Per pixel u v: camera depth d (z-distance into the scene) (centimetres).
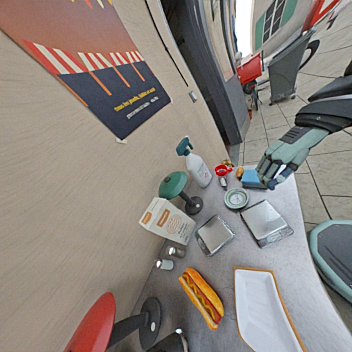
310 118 12.0
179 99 60.7
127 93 36.1
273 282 17.4
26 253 18.1
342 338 14.8
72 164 24.5
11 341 18.2
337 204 69.4
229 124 177.3
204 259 32.7
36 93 19.8
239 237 31.2
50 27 22.3
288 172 14.5
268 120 190.8
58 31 23.0
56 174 21.8
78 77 24.6
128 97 36.5
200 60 117.4
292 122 149.5
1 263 16.9
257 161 147.7
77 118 25.1
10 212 17.2
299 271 18.8
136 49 38.3
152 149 44.9
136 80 38.8
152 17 45.1
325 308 15.9
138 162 39.8
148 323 25.8
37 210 19.2
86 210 26.5
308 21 209.3
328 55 216.5
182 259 36.7
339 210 67.2
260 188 37.2
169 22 138.4
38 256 19.0
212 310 19.8
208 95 212.2
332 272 44.8
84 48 25.9
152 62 45.4
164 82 51.5
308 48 226.9
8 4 19.8
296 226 23.8
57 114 21.9
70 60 23.6
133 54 37.3
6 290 17.3
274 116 187.3
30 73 19.7
